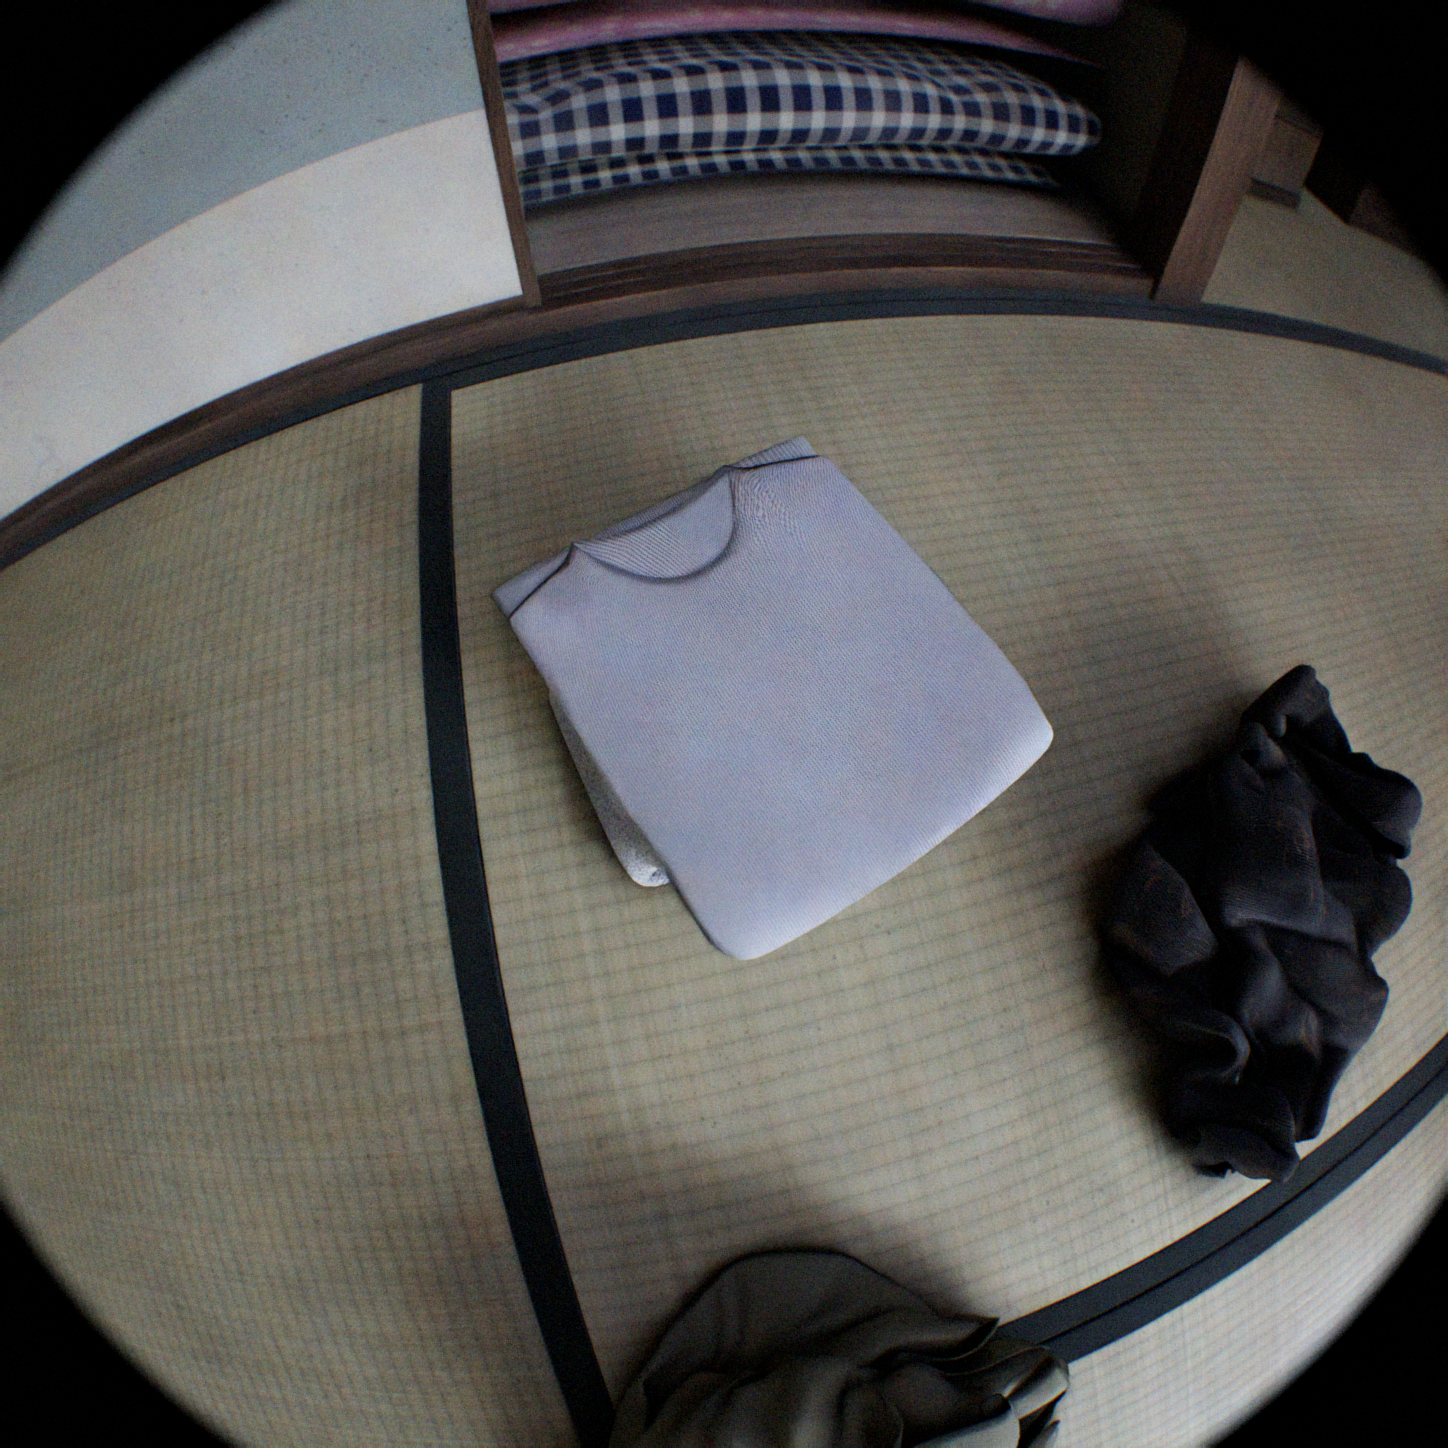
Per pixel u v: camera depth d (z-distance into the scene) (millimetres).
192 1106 425
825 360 687
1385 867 402
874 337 703
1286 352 755
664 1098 444
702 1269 399
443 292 636
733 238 734
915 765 426
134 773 529
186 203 423
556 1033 460
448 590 587
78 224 370
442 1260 396
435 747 535
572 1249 404
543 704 547
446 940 482
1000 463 636
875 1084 446
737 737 434
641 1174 425
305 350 637
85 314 461
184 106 331
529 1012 465
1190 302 764
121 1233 371
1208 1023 383
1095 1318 368
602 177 765
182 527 632
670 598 472
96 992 453
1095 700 545
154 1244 373
